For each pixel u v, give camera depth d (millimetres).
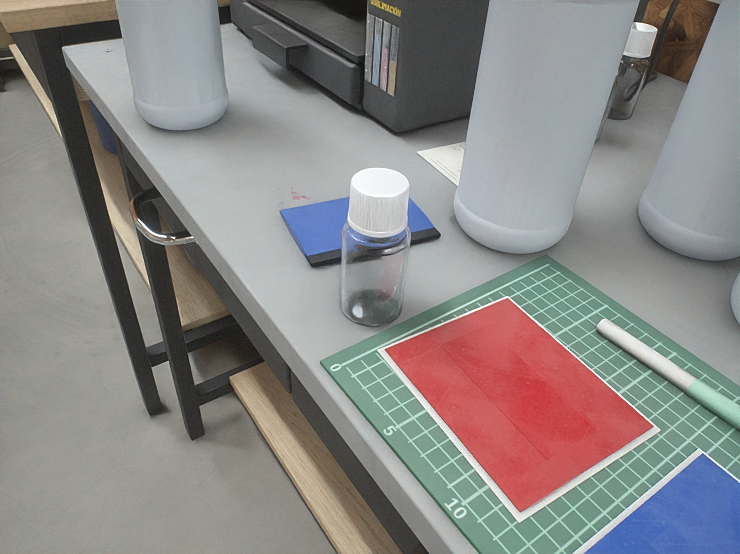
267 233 423
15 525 1008
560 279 395
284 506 1065
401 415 301
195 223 432
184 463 1121
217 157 505
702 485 276
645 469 284
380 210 303
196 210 441
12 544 982
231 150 516
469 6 507
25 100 2333
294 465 974
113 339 1359
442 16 497
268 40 620
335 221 426
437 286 387
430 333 345
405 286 385
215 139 531
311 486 946
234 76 650
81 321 1398
